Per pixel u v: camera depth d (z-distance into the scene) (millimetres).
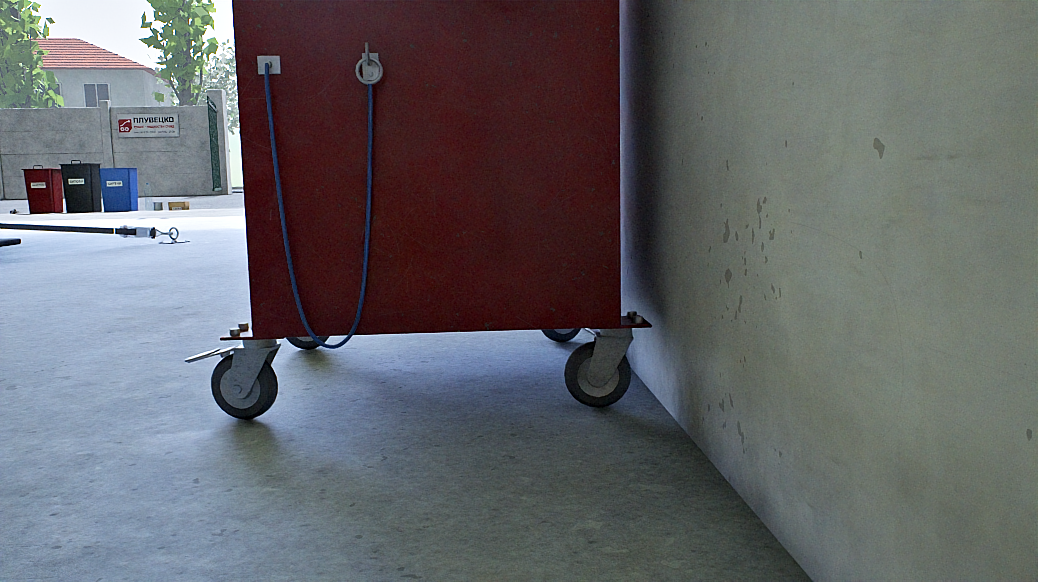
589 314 1242
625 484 981
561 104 1200
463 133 1197
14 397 1436
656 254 1325
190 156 19260
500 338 1865
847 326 660
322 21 1167
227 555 817
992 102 471
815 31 705
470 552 813
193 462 1087
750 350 891
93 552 829
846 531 672
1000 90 464
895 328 586
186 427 1242
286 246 1179
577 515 895
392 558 803
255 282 1207
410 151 1196
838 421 682
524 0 1179
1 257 4167
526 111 1199
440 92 1188
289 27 1165
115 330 2062
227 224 6783
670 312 1243
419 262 1217
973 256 493
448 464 1061
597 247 1230
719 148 980
